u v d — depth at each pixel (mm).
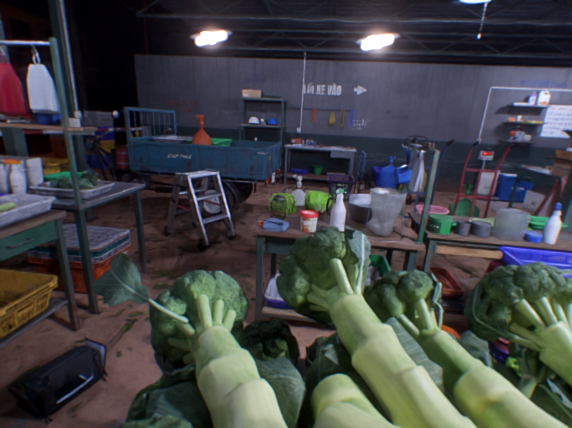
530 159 6497
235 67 6739
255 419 274
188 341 448
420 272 552
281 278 498
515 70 6072
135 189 2434
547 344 491
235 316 496
